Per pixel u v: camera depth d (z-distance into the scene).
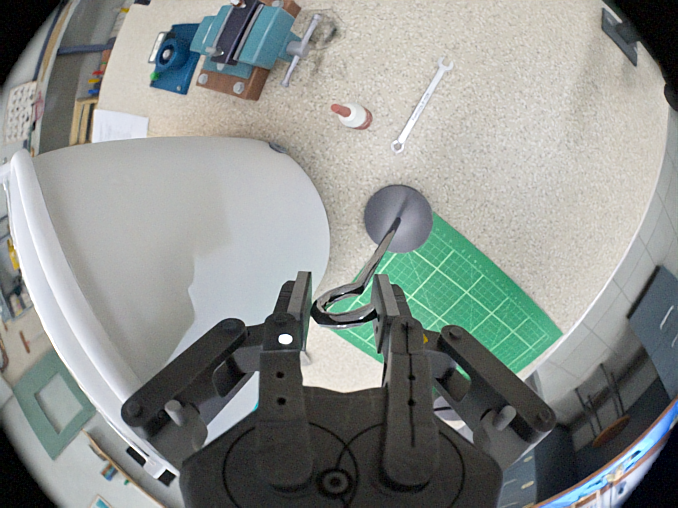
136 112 0.341
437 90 0.228
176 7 0.237
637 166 0.156
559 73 0.165
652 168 0.140
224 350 0.081
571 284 0.254
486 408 0.070
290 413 0.057
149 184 0.111
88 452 1.128
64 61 0.647
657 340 0.482
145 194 0.106
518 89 0.196
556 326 0.279
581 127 0.182
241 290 0.146
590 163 0.193
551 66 0.166
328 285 0.359
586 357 1.026
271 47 0.179
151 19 0.253
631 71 0.096
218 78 0.255
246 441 0.053
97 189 0.082
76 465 0.885
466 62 0.204
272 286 0.180
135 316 0.080
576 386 1.112
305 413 0.057
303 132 0.288
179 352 0.095
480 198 0.260
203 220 0.133
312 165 0.301
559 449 1.010
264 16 0.154
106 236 0.078
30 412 0.785
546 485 0.742
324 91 0.261
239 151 0.216
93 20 0.613
